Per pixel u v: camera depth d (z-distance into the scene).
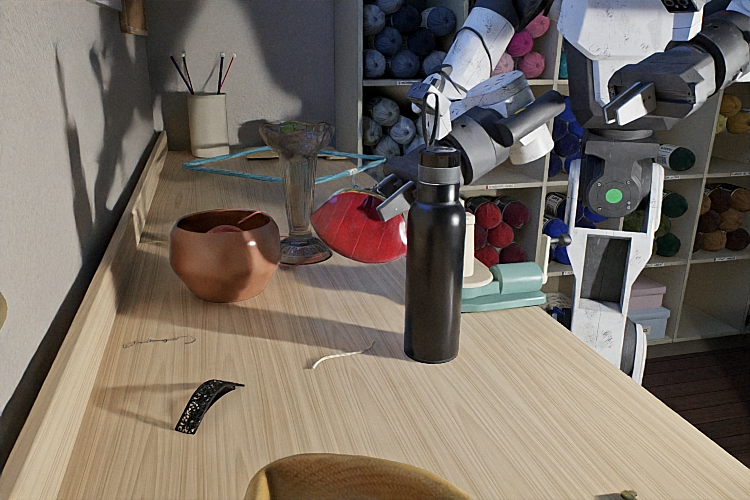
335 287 0.942
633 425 0.606
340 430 0.591
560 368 0.711
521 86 0.840
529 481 0.525
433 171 0.654
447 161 0.650
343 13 1.996
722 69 0.736
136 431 0.587
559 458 0.555
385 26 1.995
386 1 1.847
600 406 0.637
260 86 2.173
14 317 0.546
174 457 0.551
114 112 1.229
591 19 1.037
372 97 2.258
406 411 0.623
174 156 2.034
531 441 0.578
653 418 0.618
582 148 1.329
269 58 2.151
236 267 0.837
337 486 0.371
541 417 0.616
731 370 2.500
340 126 2.171
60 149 0.760
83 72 0.946
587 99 1.122
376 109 1.987
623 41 1.039
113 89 1.241
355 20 1.849
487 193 2.505
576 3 1.047
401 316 0.843
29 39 0.664
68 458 0.542
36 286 0.617
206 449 0.562
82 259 0.834
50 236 0.683
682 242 2.453
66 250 0.750
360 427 0.596
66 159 0.787
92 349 0.670
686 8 0.723
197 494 0.506
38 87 0.684
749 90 2.500
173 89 2.103
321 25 2.162
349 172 1.474
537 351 0.750
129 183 1.366
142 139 1.707
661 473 0.538
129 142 1.423
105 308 0.762
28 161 0.623
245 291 0.872
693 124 2.355
